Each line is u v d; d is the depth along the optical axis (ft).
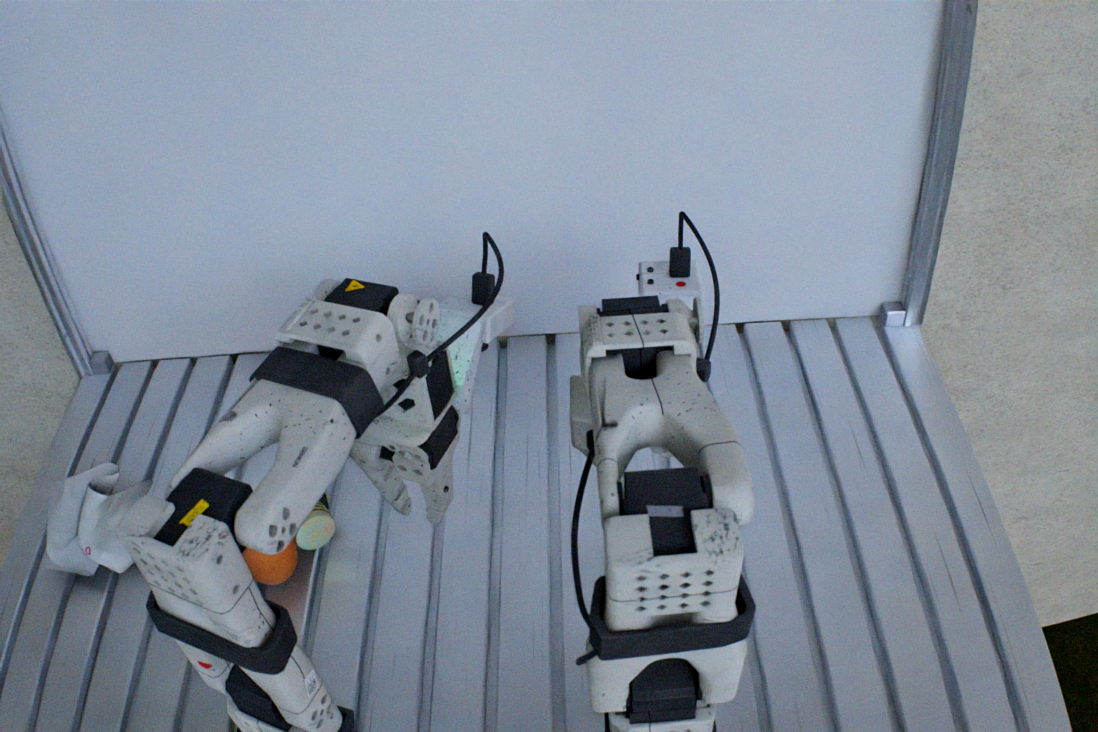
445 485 1.755
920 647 1.940
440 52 2.240
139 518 1.144
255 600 1.212
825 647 1.970
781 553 2.181
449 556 2.237
